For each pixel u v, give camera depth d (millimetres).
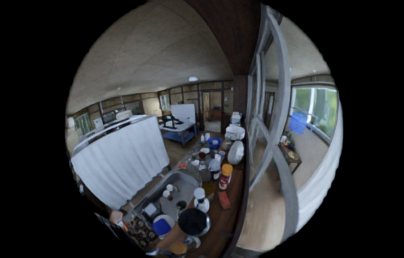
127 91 2285
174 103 4527
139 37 312
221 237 137
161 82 2395
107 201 257
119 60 480
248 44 331
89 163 222
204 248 94
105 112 2168
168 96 4533
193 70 1634
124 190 491
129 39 270
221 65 1358
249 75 1048
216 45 677
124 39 233
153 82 2148
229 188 348
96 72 346
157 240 224
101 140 359
